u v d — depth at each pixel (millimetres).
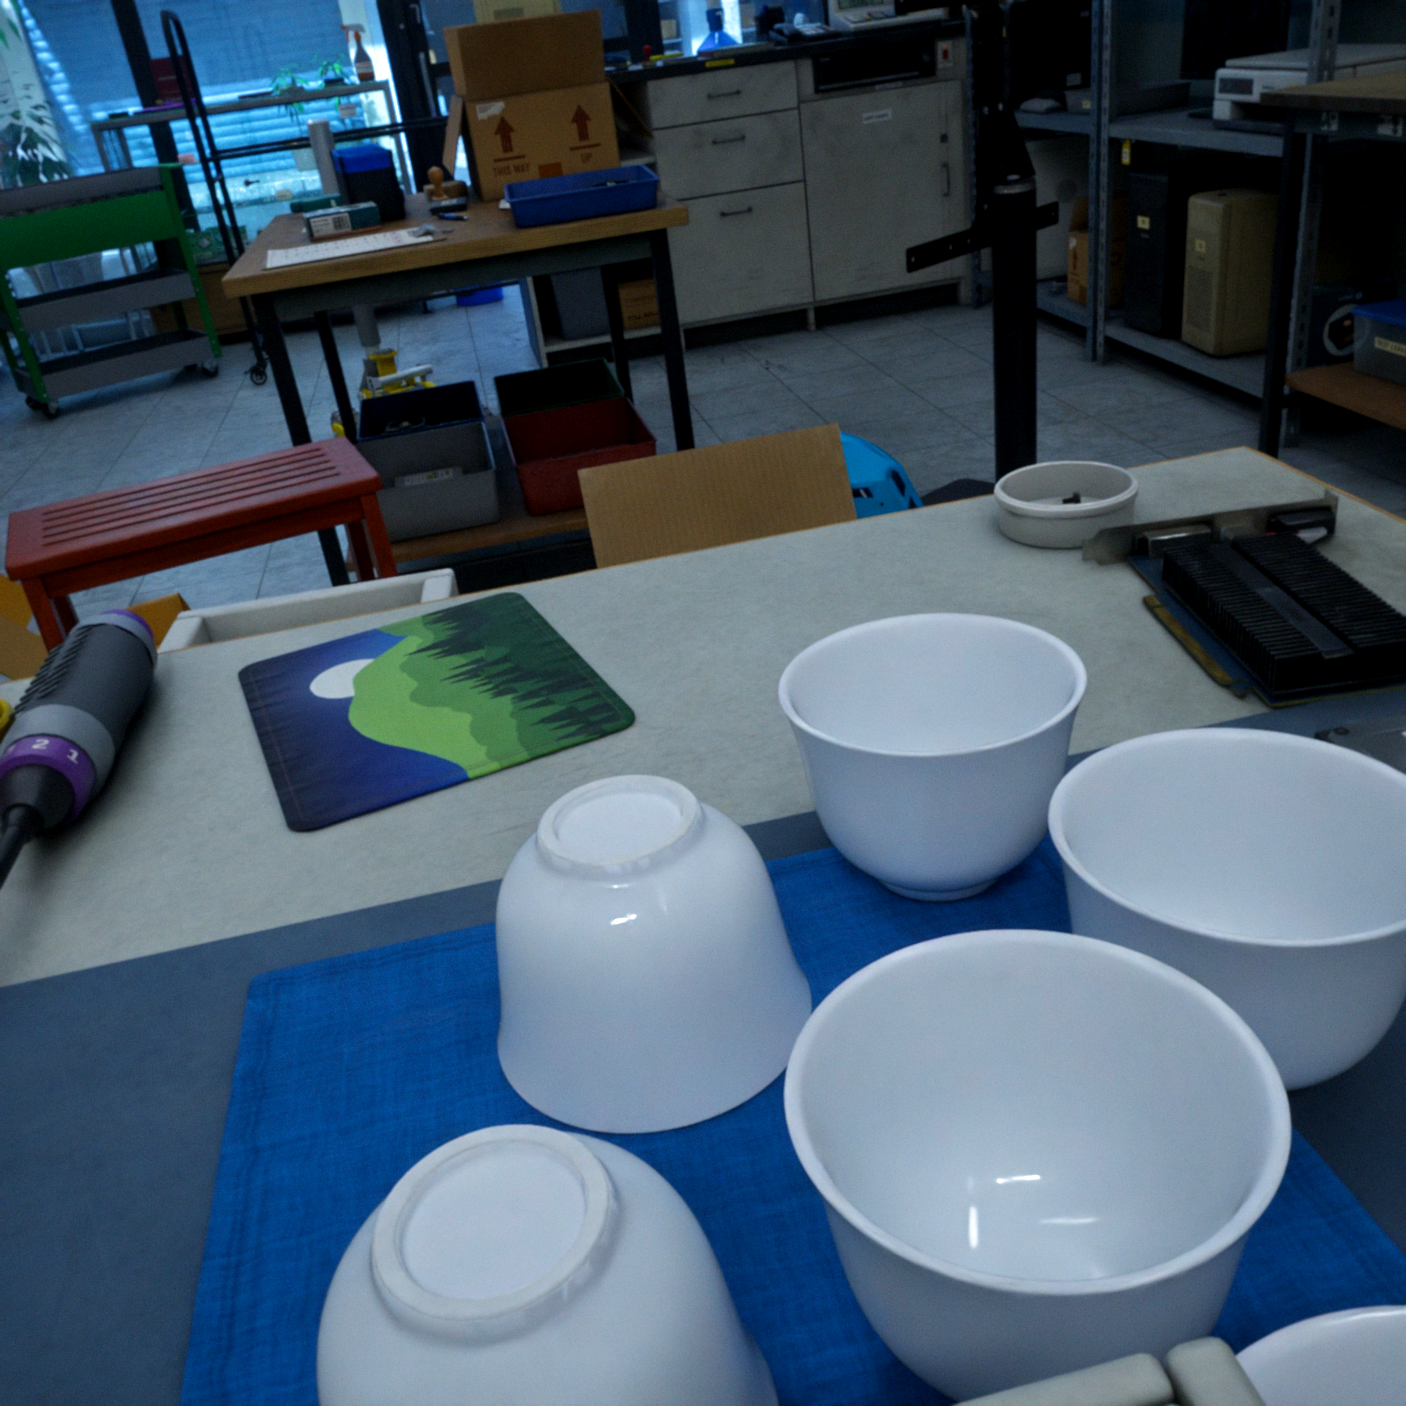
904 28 4213
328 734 555
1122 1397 67
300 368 5115
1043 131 4430
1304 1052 285
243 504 1500
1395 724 411
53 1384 290
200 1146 349
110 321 5948
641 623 621
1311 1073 291
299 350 5445
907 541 670
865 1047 272
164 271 5231
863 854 382
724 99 4171
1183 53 3371
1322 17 2547
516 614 645
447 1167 242
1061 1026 279
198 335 5261
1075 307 3891
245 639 665
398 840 477
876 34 4168
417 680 591
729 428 3648
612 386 3098
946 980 279
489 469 2768
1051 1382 69
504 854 460
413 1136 341
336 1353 223
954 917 392
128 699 570
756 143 4249
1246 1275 275
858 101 4254
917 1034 280
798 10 5757
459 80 2962
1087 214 3875
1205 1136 256
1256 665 489
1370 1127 307
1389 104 2212
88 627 587
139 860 487
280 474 1592
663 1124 330
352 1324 223
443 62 5881
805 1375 268
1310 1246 280
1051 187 4140
